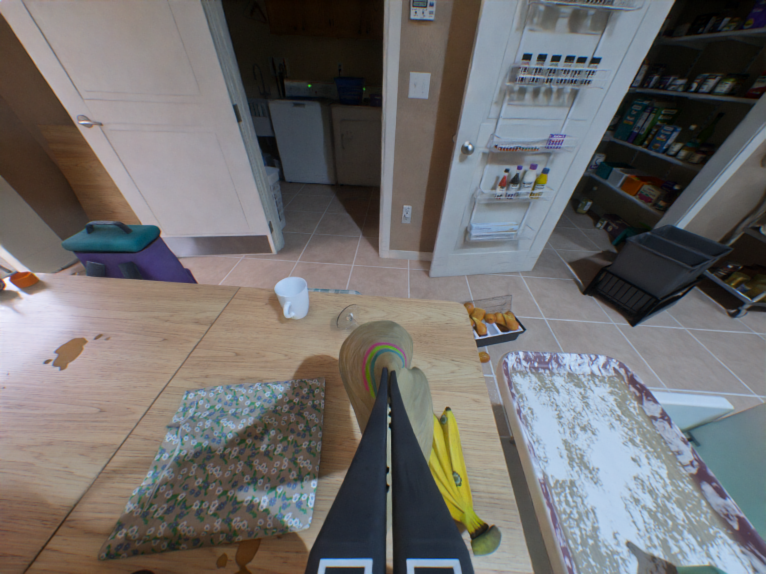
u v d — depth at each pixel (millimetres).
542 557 647
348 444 475
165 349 612
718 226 1904
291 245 2337
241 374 571
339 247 2345
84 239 789
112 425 484
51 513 391
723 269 1939
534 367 590
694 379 1461
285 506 398
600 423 498
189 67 1382
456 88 1456
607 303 1915
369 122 2954
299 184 3486
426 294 1909
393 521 79
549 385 557
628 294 1745
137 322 669
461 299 1883
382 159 1725
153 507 393
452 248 1893
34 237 1713
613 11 1139
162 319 680
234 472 430
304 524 382
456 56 1369
